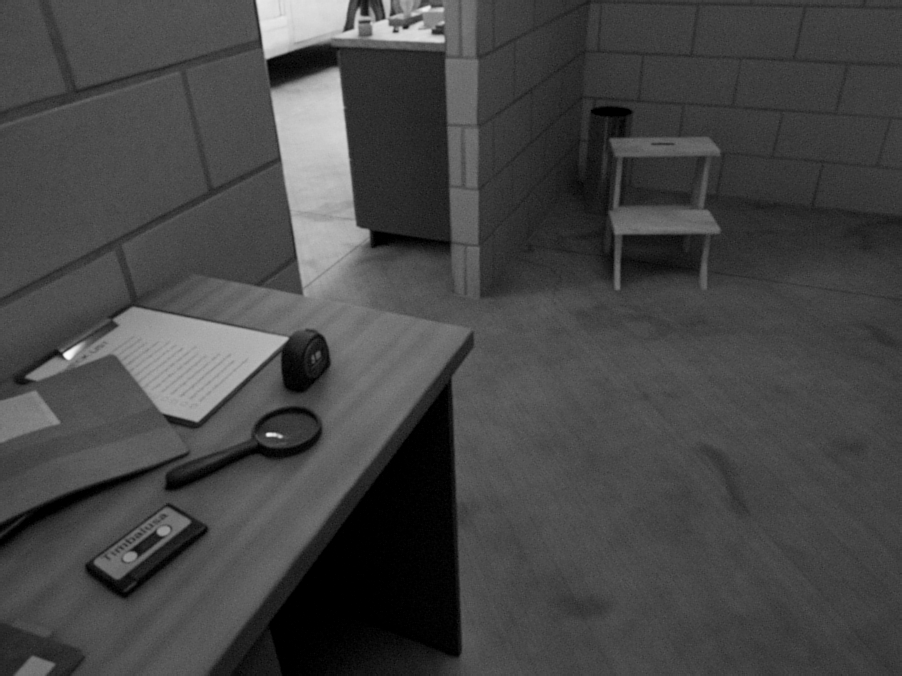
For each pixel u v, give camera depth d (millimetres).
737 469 1936
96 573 683
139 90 1111
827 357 2380
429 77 2718
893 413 2118
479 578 1653
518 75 2716
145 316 1119
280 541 721
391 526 1348
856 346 2431
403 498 1291
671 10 3313
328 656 1494
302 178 4096
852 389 2225
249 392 943
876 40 3055
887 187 3320
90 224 1074
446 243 3262
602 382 2299
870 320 2572
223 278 1376
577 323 2619
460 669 1460
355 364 992
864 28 3051
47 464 794
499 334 2570
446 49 2349
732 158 3531
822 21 3098
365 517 1367
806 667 1440
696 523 1775
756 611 1554
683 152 2712
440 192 2952
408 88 2775
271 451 826
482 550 1724
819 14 3090
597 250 3148
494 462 1990
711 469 1939
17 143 945
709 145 2760
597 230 3334
